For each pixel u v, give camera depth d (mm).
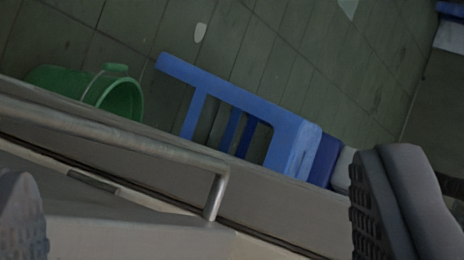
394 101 5514
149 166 786
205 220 684
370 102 4894
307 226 730
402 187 125
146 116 2397
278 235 737
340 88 4202
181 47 2463
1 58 1736
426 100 6112
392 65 5124
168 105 2503
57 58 1913
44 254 149
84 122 462
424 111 6108
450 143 6017
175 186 775
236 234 750
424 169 131
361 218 133
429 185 127
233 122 2599
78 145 813
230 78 2872
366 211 132
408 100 5947
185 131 2313
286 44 3278
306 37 3472
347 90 4335
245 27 2853
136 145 524
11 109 397
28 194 141
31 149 840
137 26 2194
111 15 2063
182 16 2407
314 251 726
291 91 3512
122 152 797
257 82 3118
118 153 798
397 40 5032
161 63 2344
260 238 753
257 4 2886
